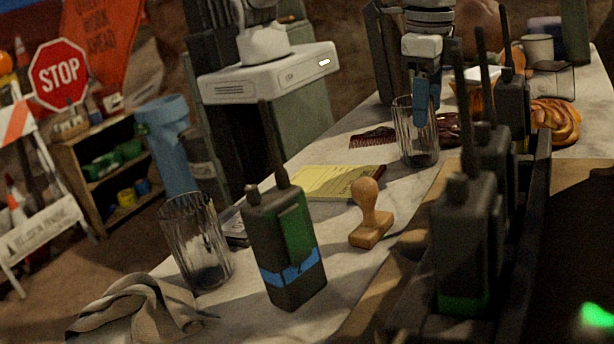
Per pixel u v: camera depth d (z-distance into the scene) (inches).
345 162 29.44
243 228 22.66
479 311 10.51
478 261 9.93
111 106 100.29
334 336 14.94
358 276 17.92
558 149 23.73
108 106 99.91
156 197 113.33
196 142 88.69
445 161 24.44
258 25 46.47
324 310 16.40
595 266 13.27
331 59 50.80
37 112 102.80
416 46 21.56
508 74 17.57
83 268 84.46
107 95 99.07
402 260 17.05
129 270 80.38
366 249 19.58
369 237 19.27
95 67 118.50
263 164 58.33
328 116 85.27
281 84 45.08
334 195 24.71
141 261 82.85
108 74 116.40
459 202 9.87
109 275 79.91
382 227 20.00
